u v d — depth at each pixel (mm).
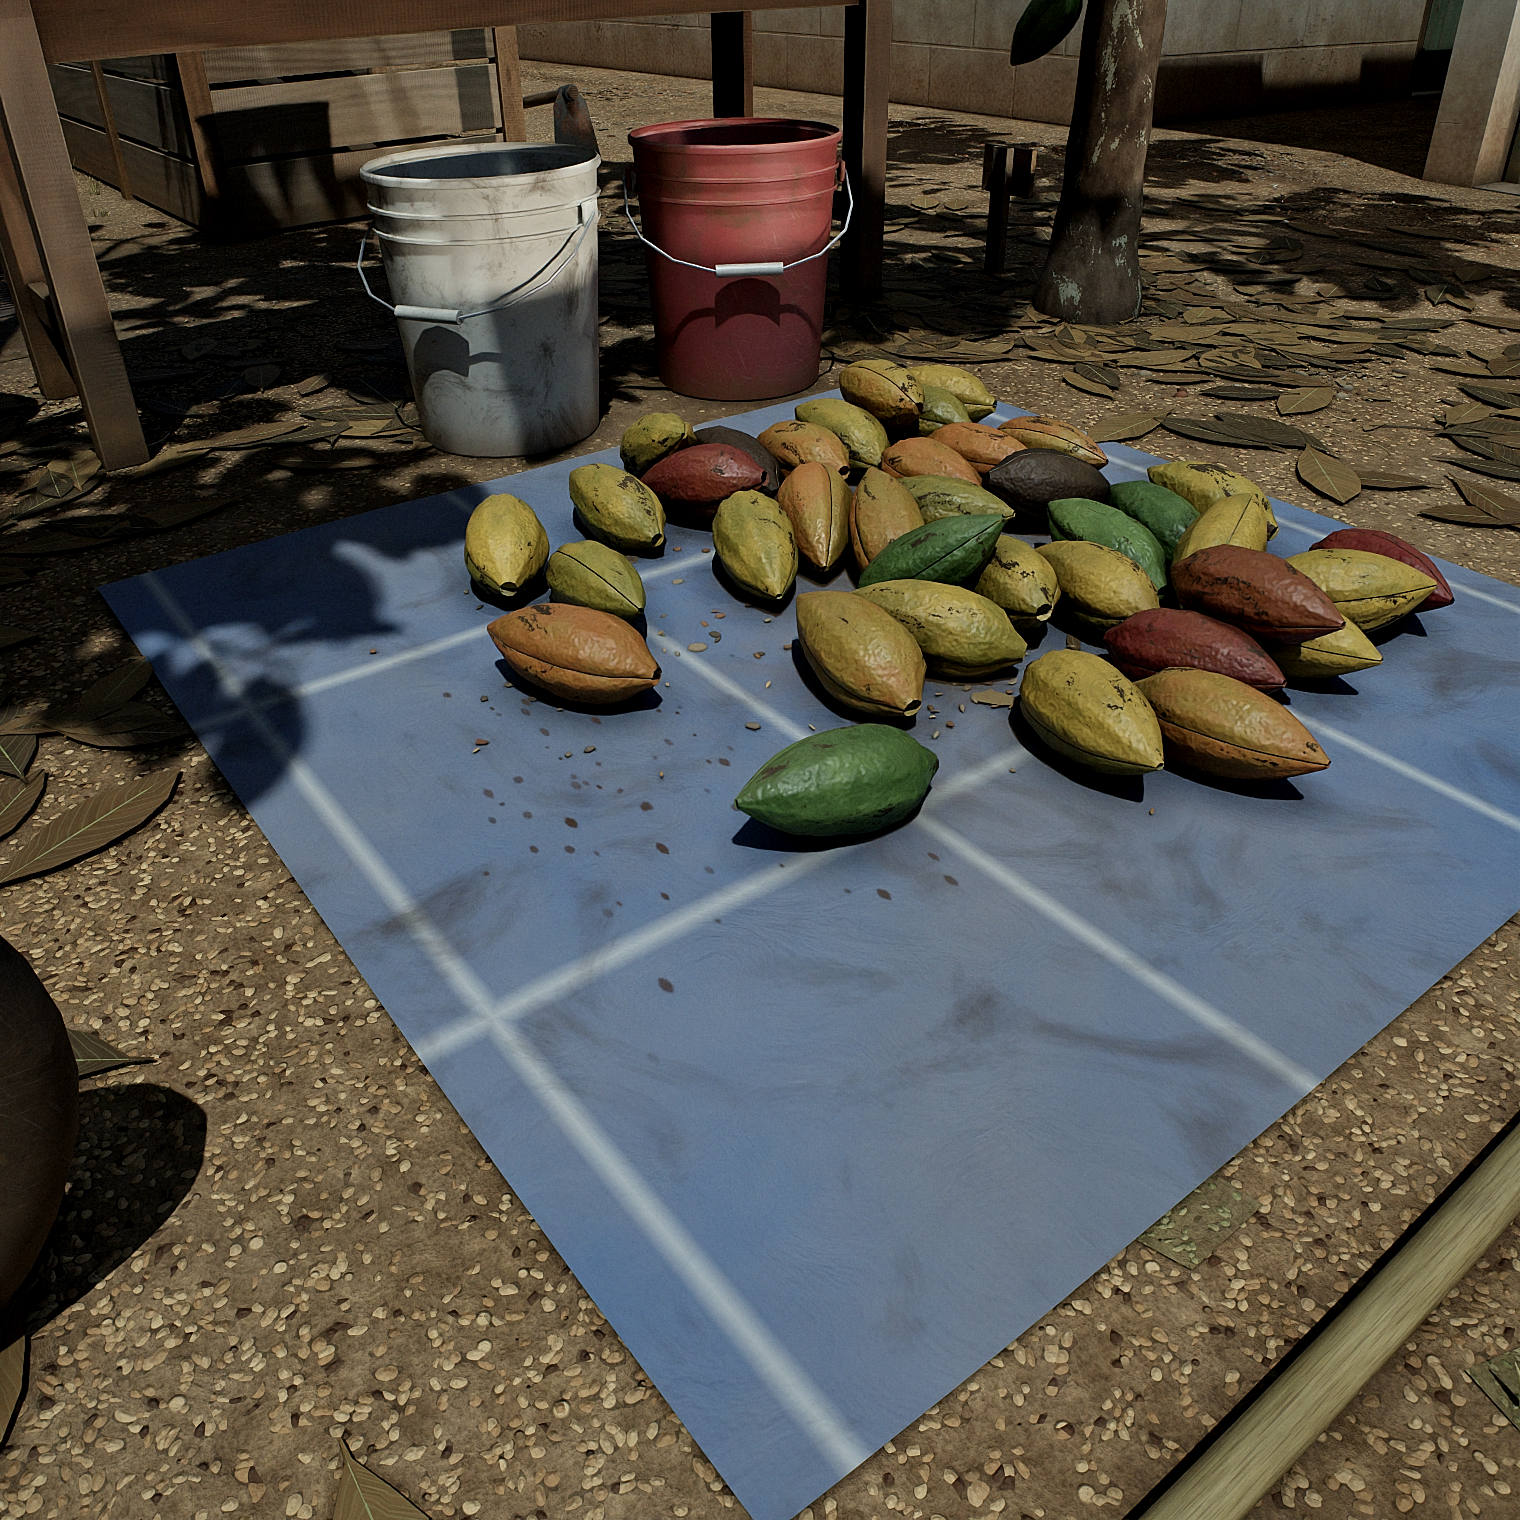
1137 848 970
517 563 1292
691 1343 635
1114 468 1634
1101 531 1286
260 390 1985
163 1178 728
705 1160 731
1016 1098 766
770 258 1761
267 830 1006
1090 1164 724
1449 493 1568
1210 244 2792
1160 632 1108
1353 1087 772
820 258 1826
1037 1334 641
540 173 1502
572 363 1677
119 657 1257
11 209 1816
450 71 3111
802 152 1696
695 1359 628
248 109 2872
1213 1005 830
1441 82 5482
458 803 1031
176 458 1722
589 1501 574
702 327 1825
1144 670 1123
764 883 942
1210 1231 688
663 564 1405
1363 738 1095
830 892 933
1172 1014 824
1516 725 1110
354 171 3083
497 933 899
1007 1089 772
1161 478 1452
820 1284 663
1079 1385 617
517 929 902
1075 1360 628
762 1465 583
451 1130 757
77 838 995
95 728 1135
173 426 1850
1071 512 1323
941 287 2438
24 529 1539
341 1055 809
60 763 1098
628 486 1407
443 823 1008
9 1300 660
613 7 1844
